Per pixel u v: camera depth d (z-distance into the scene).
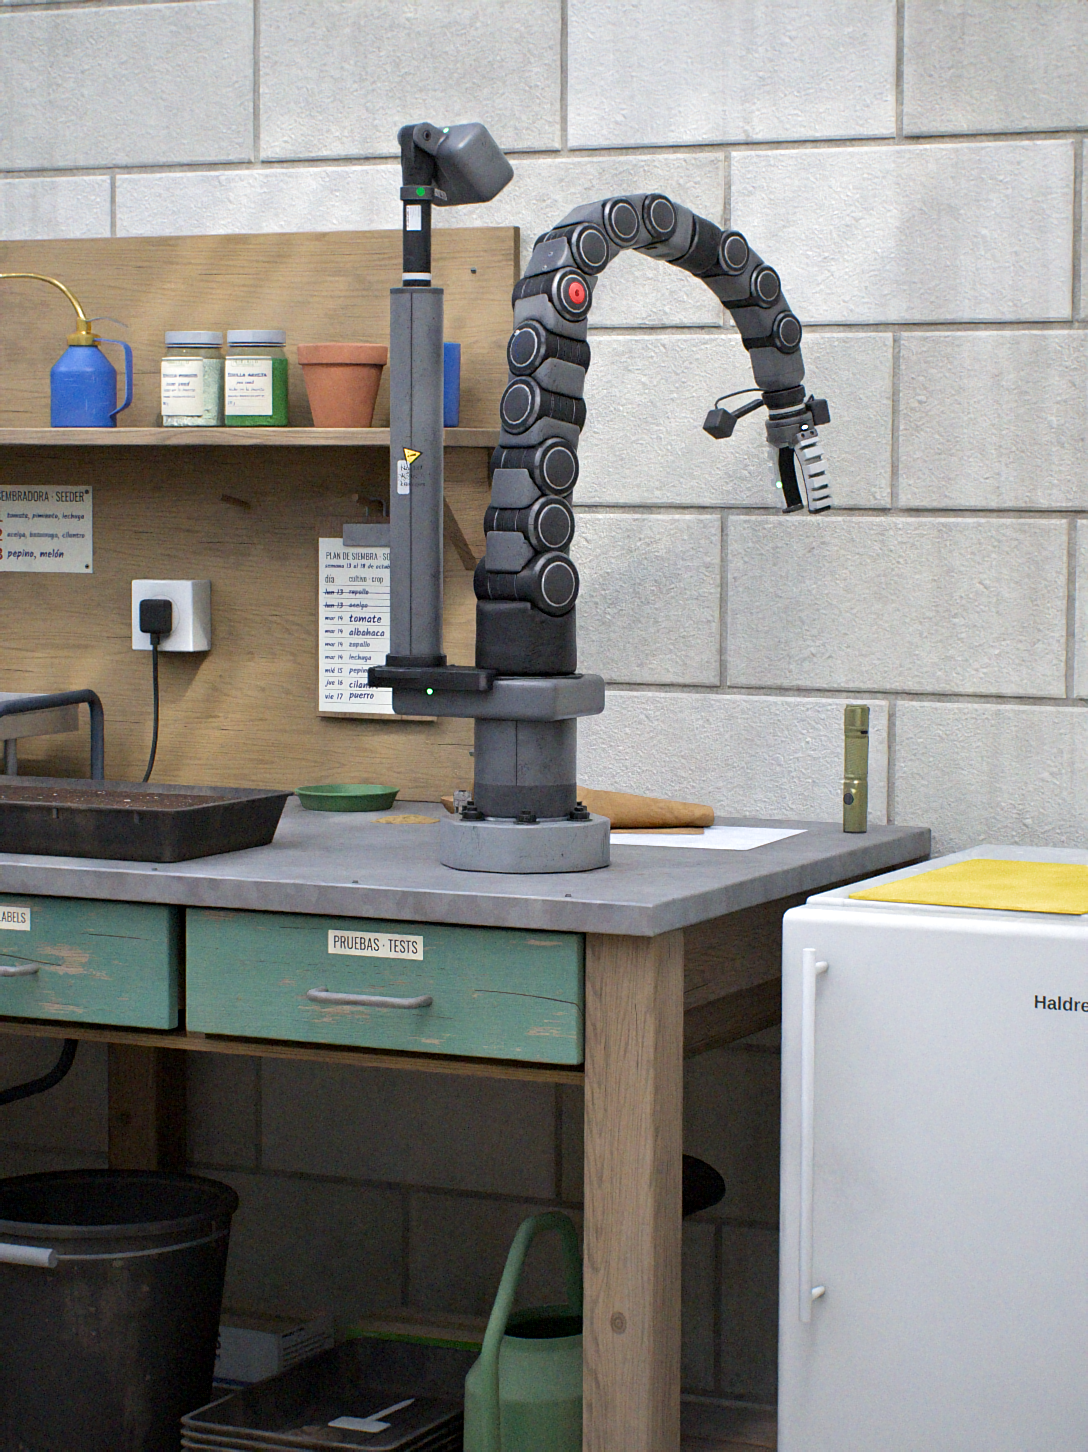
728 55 3.807
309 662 4.061
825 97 3.762
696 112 3.828
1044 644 3.696
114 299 4.144
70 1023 3.449
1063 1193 3.071
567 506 3.348
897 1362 3.150
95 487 4.174
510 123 3.927
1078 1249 3.068
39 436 4.004
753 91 3.797
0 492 4.233
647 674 3.899
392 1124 4.080
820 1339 3.182
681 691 3.888
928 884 3.304
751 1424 3.766
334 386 3.894
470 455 3.899
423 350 3.335
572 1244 3.449
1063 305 3.661
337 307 4.014
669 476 3.872
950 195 3.708
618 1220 3.152
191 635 4.077
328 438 3.839
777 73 3.784
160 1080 4.120
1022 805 3.717
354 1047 3.315
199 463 4.108
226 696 4.113
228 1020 3.307
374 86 4.000
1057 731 3.695
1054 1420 3.089
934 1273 3.129
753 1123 3.878
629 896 3.142
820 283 3.779
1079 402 3.661
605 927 3.110
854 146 3.756
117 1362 3.556
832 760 3.809
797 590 3.814
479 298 3.933
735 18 3.801
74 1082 4.271
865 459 3.769
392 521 3.360
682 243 3.478
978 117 3.688
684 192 3.841
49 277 4.099
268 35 4.056
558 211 3.909
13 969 3.371
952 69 3.697
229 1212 3.626
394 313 3.342
